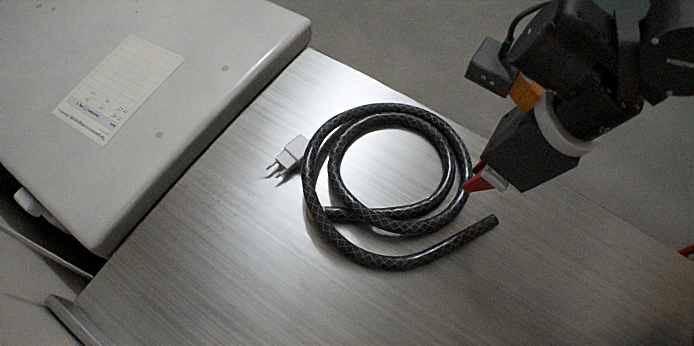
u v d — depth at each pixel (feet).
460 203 1.811
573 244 1.778
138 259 1.747
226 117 2.241
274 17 2.456
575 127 1.066
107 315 1.633
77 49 2.376
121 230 1.938
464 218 1.838
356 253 1.694
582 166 5.204
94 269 3.347
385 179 1.924
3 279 1.399
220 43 2.362
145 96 2.189
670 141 5.405
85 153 2.030
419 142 2.014
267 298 1.681
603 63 0.897
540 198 1.881
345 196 1.765
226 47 2.346
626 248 1.764
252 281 1.712
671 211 4.904
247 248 1.776
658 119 5.581
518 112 1.309
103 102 2.176
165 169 2.019
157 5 2.536
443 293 1.689
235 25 2.429
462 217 1.840
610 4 5.987
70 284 2.183
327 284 1.708
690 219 4.850
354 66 5.922
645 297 1.659
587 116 1.015
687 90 0.792
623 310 1.636
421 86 5.763
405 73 5.868
